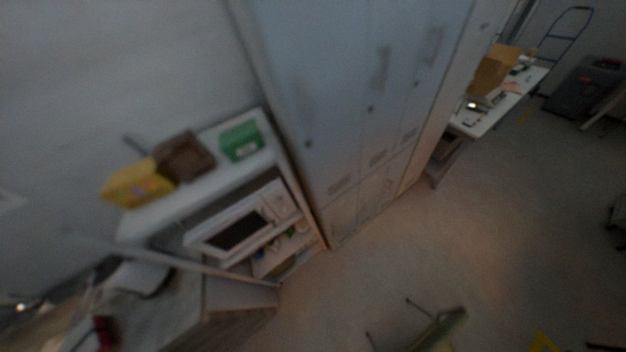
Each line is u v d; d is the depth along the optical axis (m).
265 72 0.375
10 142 0.424
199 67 0.591
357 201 1.058
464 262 1.311
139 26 0.458
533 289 1.136
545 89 2.498
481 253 1.333
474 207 1.588
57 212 0.572
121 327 0.589
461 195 1.688
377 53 0.441
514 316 1.065
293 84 0.355
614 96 1.958
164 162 0.432
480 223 1.485
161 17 0.473
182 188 0.497
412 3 0.411
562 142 1.941
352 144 0.629
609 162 1.676
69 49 0.407
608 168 1.634
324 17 0.313
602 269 1.134
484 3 0.600
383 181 1.126
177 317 0.593
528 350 0.957
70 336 0.537
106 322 0.604
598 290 1.067
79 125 0.492
